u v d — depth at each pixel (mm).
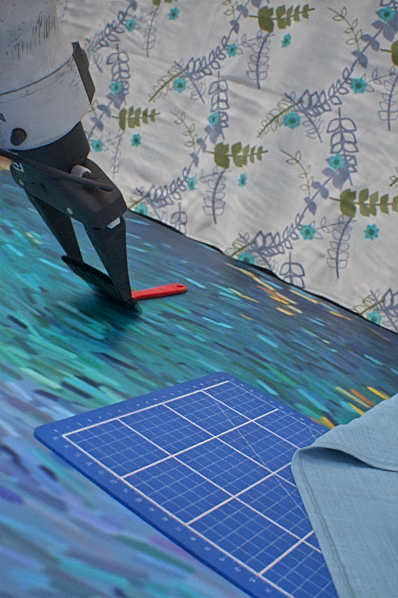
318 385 637
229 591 334
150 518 369
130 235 960
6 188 1011
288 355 690
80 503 367
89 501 371
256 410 540
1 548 313
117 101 1132
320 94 936
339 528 410
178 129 1073
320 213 942
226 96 1003
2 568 300
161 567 337
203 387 552
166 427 471
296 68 935
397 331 897
